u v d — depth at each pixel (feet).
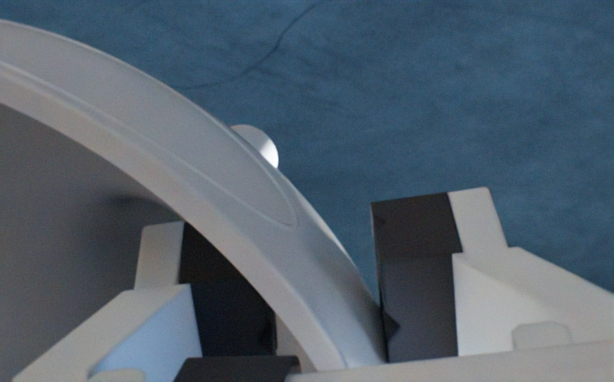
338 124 7.612
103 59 0.538
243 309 0.511
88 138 0.472
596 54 7.142
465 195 0.540
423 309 0.514
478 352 0.509
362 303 0.536
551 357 0.392
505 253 0.497
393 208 0.538
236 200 0.500
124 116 0.498
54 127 0.474
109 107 0.498
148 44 6.907
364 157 7.923
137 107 0.510
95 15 6.688
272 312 0.555
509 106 7.528
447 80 7.289
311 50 7.008
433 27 6.884
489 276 0.484
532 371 0.385
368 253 8.948
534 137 7.813
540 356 0.394
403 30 6.895
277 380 0.388
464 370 0.391
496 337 0.494
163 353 0.493
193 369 0.401
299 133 7.675
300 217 0.531
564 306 0.457
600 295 0.462
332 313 0.506
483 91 7.392
